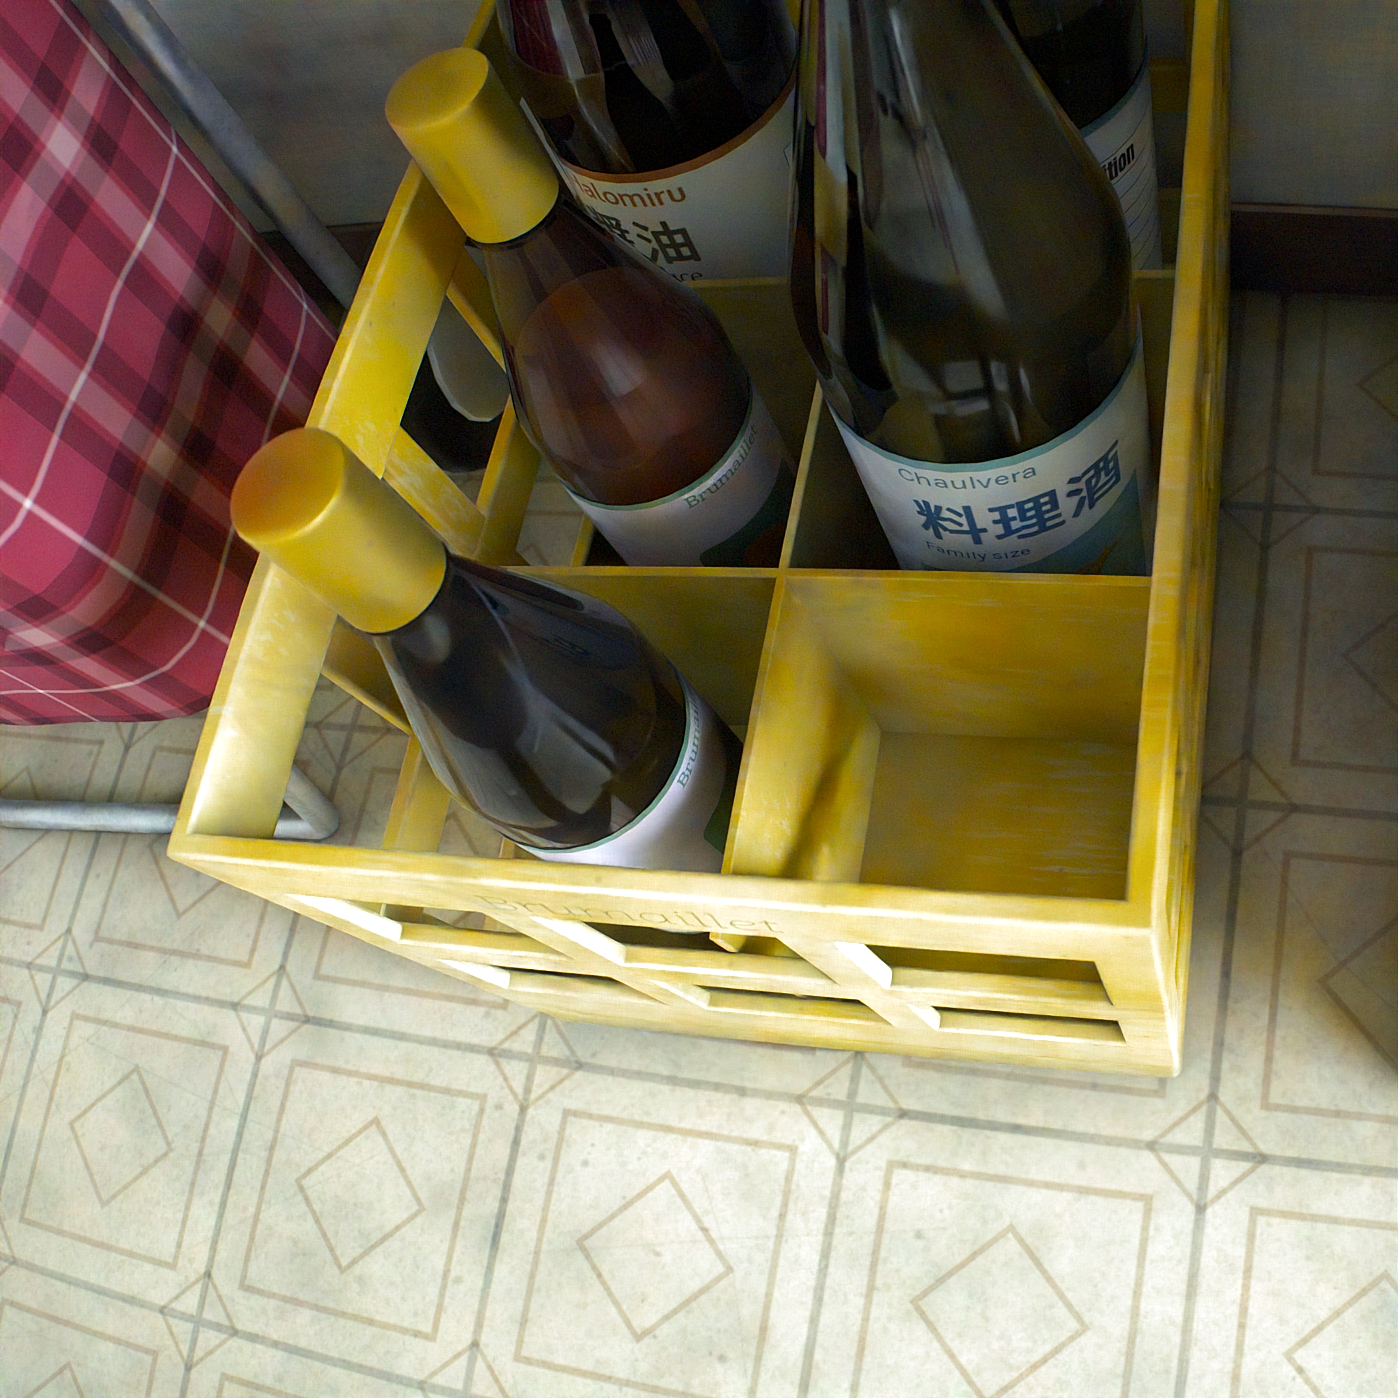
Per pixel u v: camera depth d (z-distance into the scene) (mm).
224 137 485
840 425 399
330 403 382
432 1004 581
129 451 445
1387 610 584
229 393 496
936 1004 413
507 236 351
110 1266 559
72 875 633
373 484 287
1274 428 623
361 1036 581
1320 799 560
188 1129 577
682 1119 549
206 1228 559
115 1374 541
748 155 450
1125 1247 510
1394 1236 498
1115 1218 514
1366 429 617
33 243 387
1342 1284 495
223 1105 579
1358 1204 504
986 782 544
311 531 272
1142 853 301
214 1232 558
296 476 276
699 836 442
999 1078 538
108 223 419
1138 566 486
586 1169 547
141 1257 559
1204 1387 489
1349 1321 490
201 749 345
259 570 363
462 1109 563
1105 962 328
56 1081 595
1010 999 392
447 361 594
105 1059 595
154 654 479
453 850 606
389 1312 537
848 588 434
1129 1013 393
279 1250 552
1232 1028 533
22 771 661
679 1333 520
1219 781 568
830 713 486
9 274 377
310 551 277
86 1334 549
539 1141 554
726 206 464
